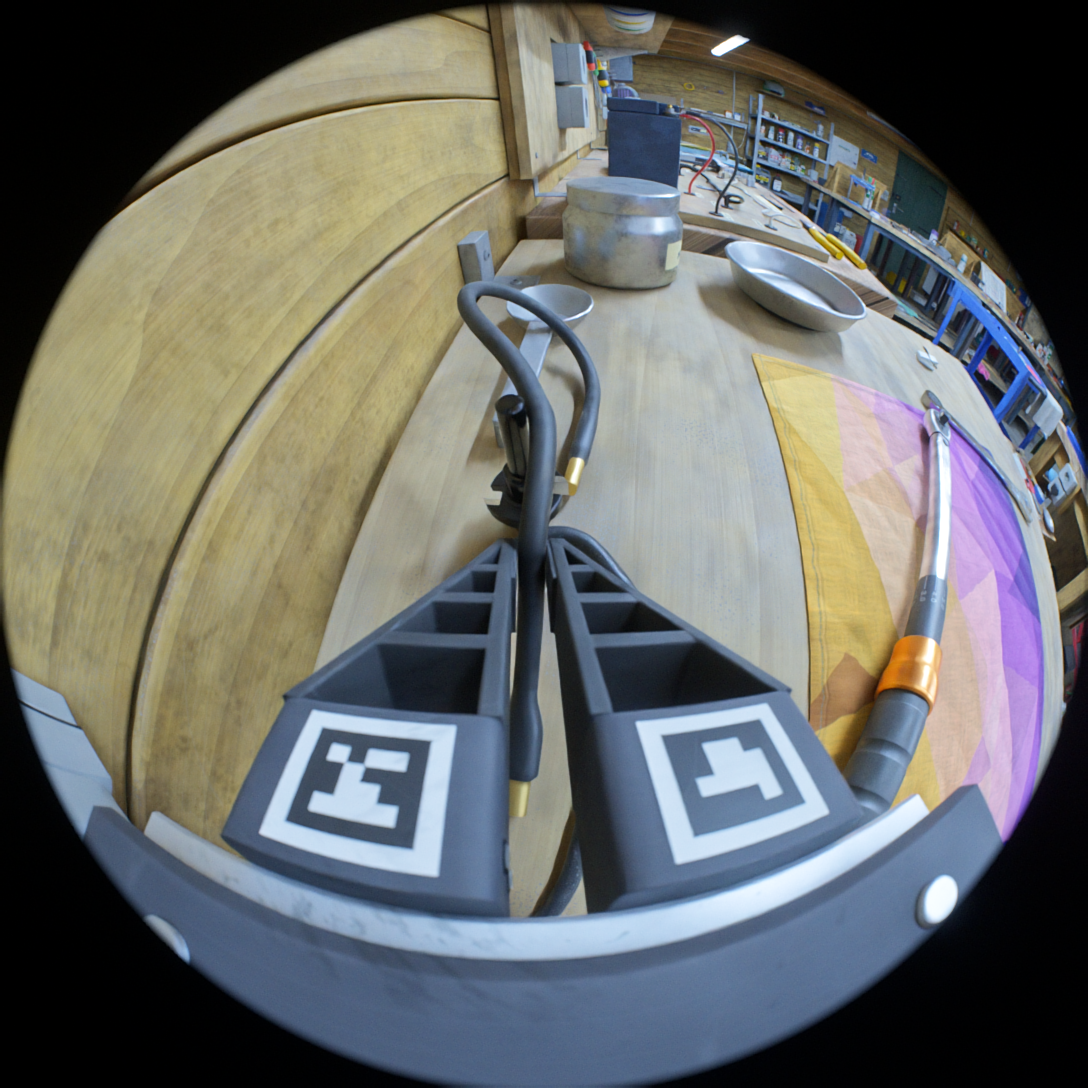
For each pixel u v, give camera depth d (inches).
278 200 2.68
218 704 3.54
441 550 5.93
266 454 4.26
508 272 10.24
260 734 4.30
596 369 7.61
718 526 5.81
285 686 4.99
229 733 3.66
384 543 6.06
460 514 6.20
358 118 2.84
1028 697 2.98
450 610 2.79
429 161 5.39
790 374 7.43
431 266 7.28
